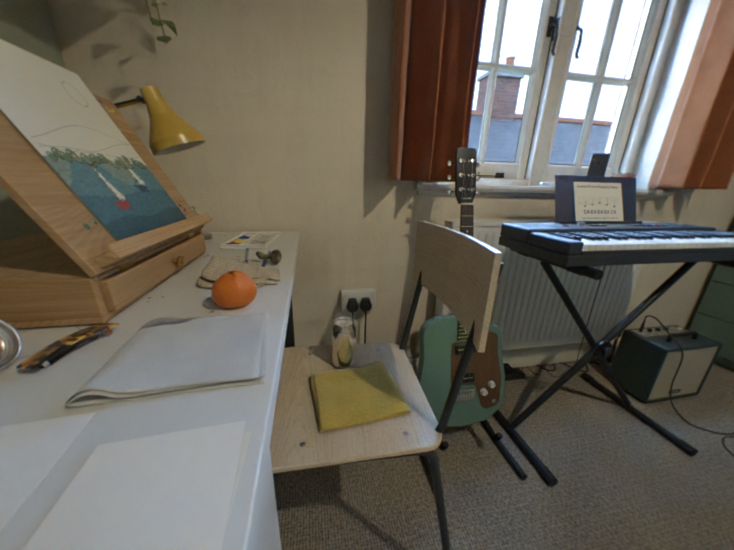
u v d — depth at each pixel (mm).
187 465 185
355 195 1081
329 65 931
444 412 556
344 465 972
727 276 1508
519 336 1341
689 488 927
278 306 425
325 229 1100
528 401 1284
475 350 995
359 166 1050
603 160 1270
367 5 899
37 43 725
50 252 448
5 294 326
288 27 878
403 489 901
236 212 1018
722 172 1200
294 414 602
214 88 891
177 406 235
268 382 266
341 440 544
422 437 556
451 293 621
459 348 974
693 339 1272
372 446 534
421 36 889
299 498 868
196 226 581
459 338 972
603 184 1043
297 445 532
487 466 982
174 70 857
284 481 915
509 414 1208
